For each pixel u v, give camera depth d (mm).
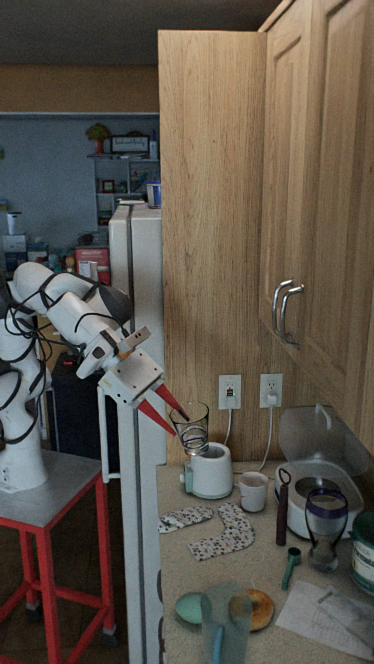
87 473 1852
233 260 1549
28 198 6579
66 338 1167
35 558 2636
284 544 1346
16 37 2512
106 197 6655
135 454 1737
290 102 1194
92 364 1097
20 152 6422
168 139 1440
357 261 846
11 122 6320
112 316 1241
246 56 1399
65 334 1158
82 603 2360
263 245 1495
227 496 1554
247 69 1408
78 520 2922
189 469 1549
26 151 6424
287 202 1243
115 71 3182
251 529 1404
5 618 2283
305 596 1187
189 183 1477
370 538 1175
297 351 1194
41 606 2345
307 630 1099
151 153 6238
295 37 1141
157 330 1613
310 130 1057
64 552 2677
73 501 1747
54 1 1985
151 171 6561
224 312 1591
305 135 1093
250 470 1688
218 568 1273
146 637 1939
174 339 1602
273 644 1068
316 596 1186
